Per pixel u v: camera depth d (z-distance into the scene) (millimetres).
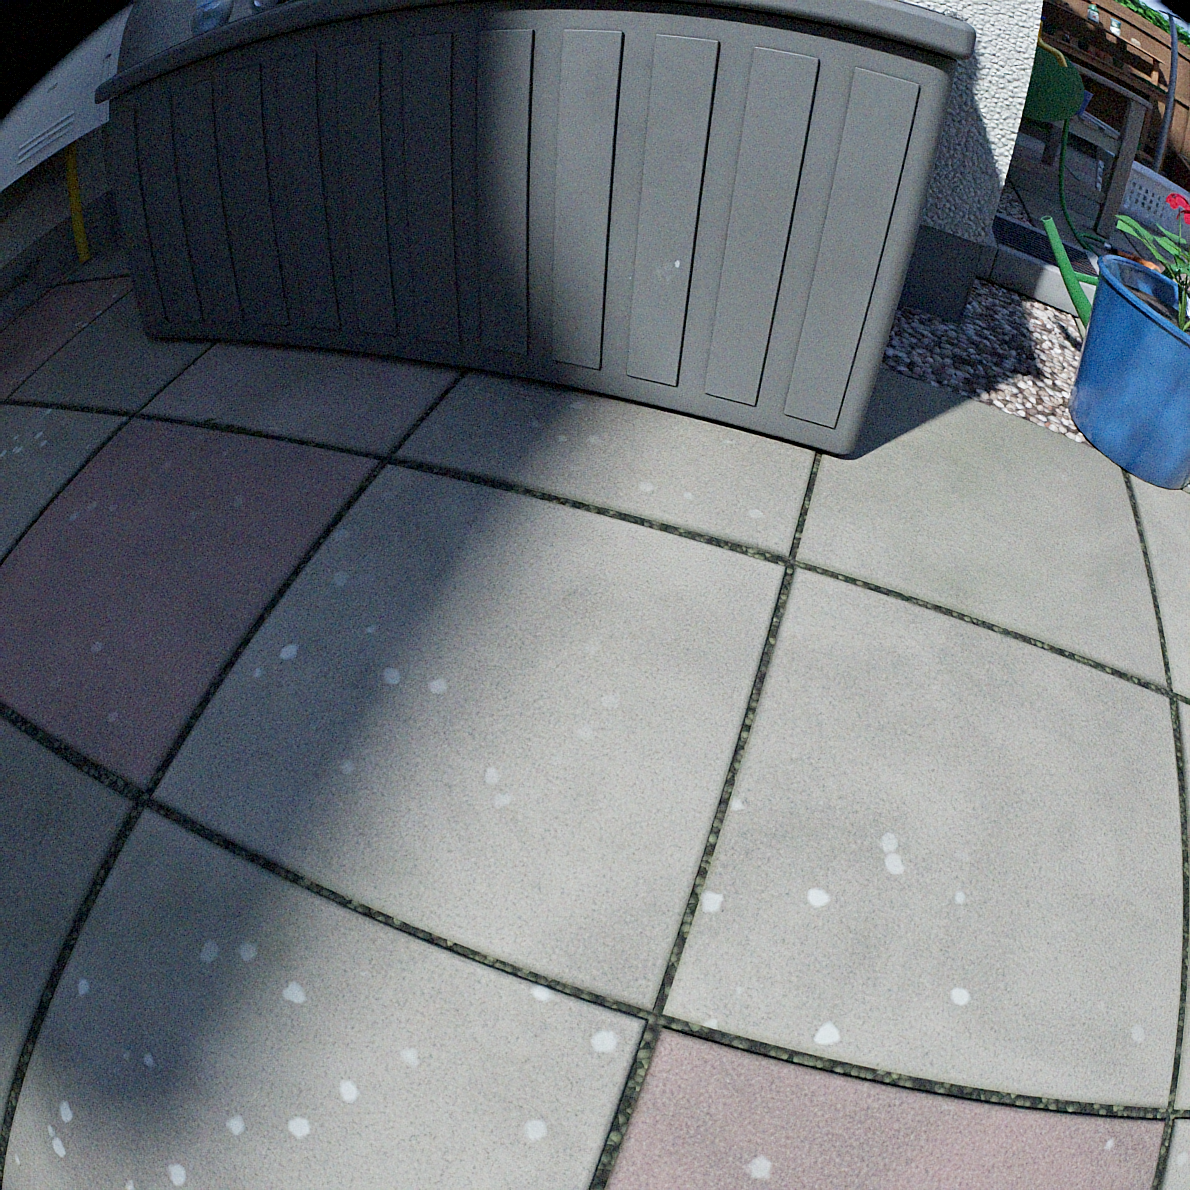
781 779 622
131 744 587
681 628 705
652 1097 472
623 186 662
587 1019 503
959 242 1043
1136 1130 449
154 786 571
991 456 918
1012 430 965
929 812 614
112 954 478
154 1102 418
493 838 575
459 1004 500
